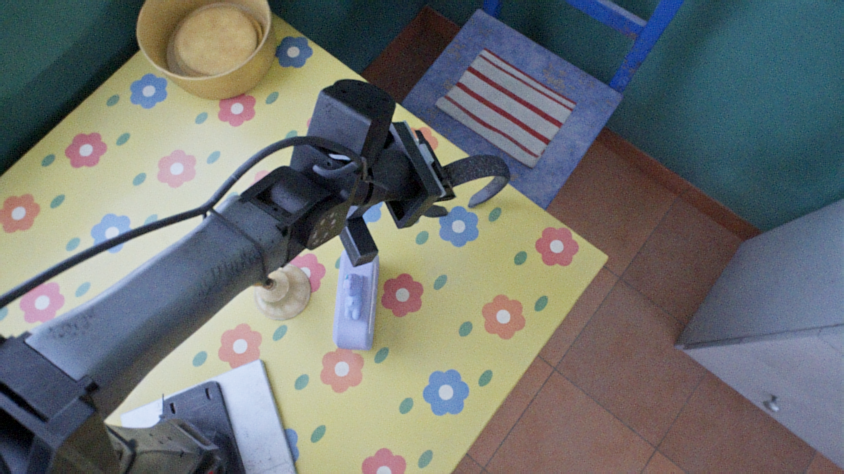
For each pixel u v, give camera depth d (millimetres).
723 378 1350
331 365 721
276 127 818
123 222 777
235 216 399
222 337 732
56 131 817
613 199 1575
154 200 786
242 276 388
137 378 332
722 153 1321
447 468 685
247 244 388
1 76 737
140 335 322
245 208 405
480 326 734
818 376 1018
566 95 1160
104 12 801
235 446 675
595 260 759
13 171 800
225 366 721
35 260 763
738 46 1053
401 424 700
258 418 692
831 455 1286
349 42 1430
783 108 1100
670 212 1563
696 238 1542
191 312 350
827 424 1162
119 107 828
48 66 783
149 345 326
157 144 811
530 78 1170
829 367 964
